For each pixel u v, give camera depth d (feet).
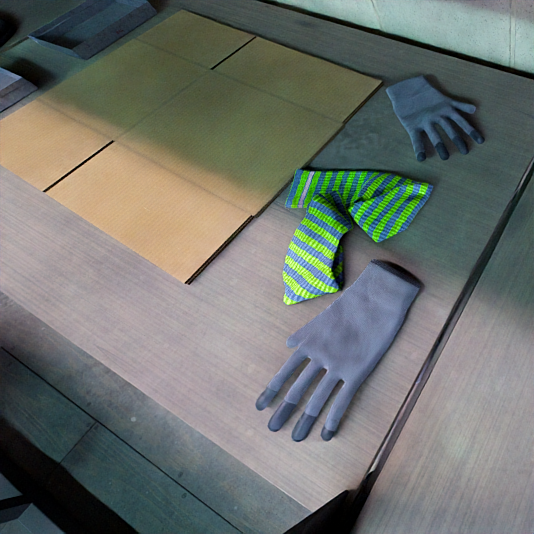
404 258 1.412
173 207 1.532
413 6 2.063
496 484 1.038
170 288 1.372
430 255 1.416
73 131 1.781
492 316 1.286
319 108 1.822
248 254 1.438
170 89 1.926
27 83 1.950
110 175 1.632
